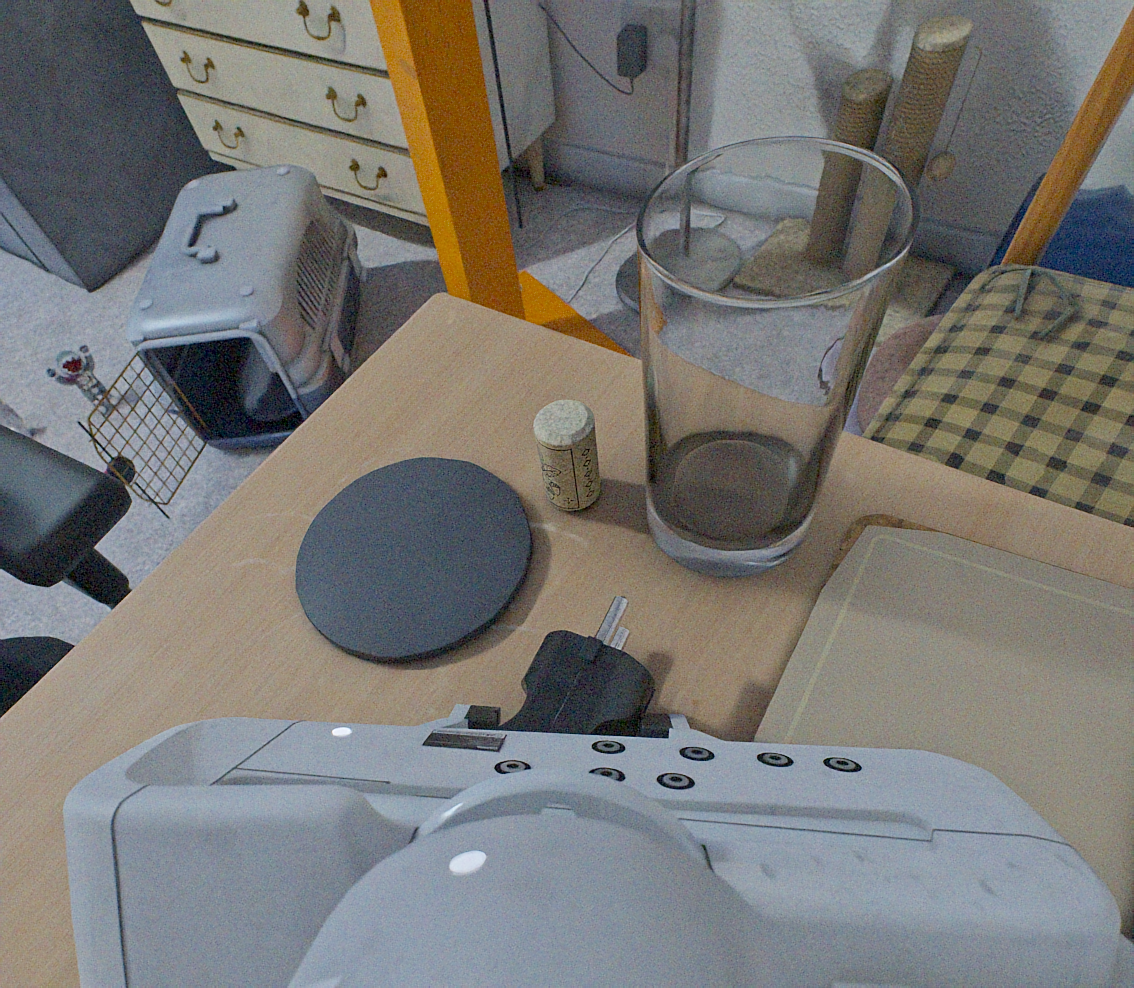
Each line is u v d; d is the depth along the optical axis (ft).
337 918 0.308
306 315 4.201
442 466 1.036
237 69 4.796
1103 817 0.692
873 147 3.930
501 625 0.914
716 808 0.486
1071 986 0.370
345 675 0.913
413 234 5.638
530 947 0.231
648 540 0.944
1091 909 0.376
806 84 4.267
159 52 5.147
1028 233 2.272
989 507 0.891
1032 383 2.016
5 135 5.057
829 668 0.806
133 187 5.803
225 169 6.338
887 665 0.797
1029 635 0.790
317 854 0.391
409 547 0.972
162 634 0.989
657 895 0.273
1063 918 0.369
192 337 3.887
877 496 0.923
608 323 4.785
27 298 6.010
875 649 0.808
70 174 5.442
